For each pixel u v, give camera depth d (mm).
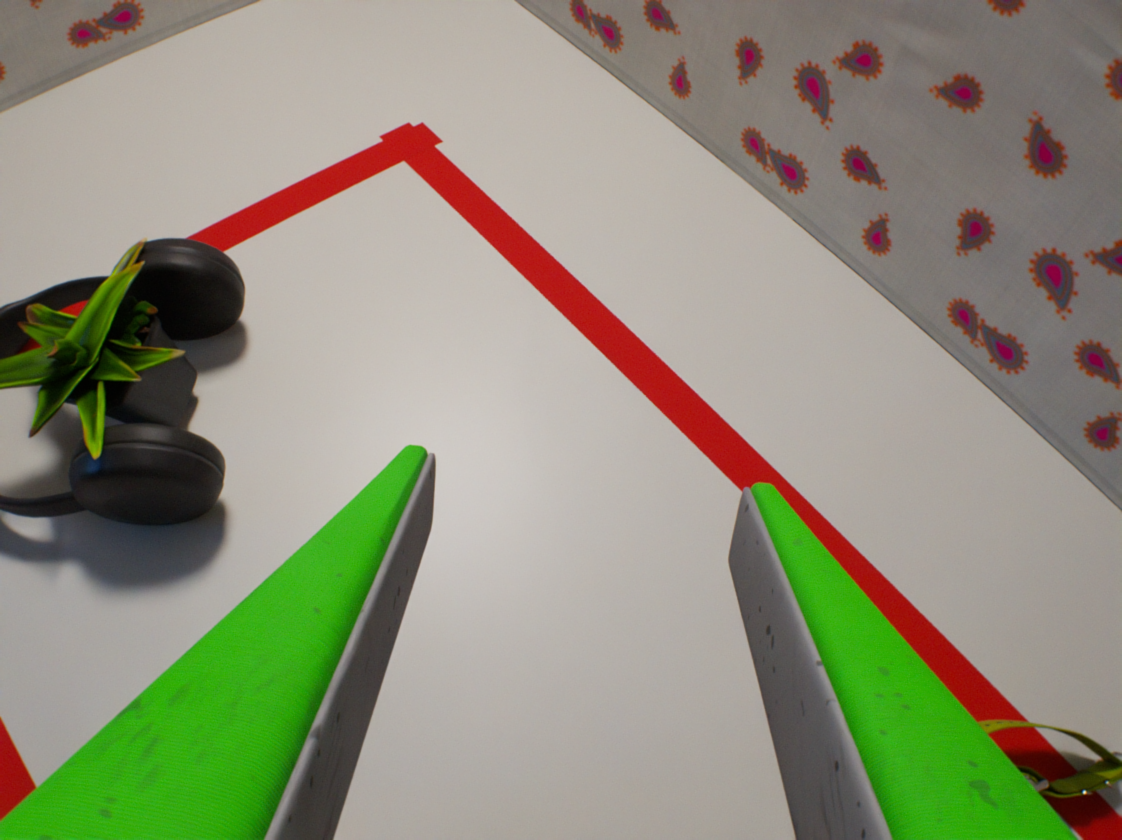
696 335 575
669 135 676
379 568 92
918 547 507
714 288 597
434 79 690
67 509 447
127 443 422
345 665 76
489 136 659
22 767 403
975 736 72
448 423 526
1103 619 490
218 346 542
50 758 407
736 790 428
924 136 509
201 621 452
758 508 117
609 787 425
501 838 409
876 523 513
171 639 445
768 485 122
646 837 414
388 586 93
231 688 69
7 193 597
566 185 638
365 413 525
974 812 63
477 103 678
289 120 654
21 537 466
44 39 625
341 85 679
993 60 446
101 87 662
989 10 431
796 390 559
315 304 565
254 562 471
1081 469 543
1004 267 513
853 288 608
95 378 439
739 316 586
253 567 470
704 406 546
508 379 546
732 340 575
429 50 709
